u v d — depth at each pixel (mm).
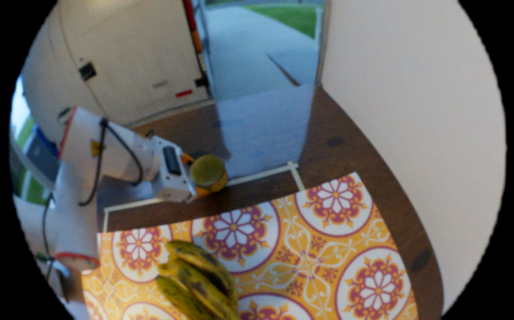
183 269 221
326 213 347
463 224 157
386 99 357
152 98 1175
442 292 141
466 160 163
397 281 221
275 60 2895
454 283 113
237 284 269
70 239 110
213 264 241
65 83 736
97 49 723
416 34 202
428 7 135
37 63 406
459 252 146
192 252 253
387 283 226
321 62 576
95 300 192
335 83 556
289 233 328
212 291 193
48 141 1539
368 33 330
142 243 318
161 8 728
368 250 282
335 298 233
